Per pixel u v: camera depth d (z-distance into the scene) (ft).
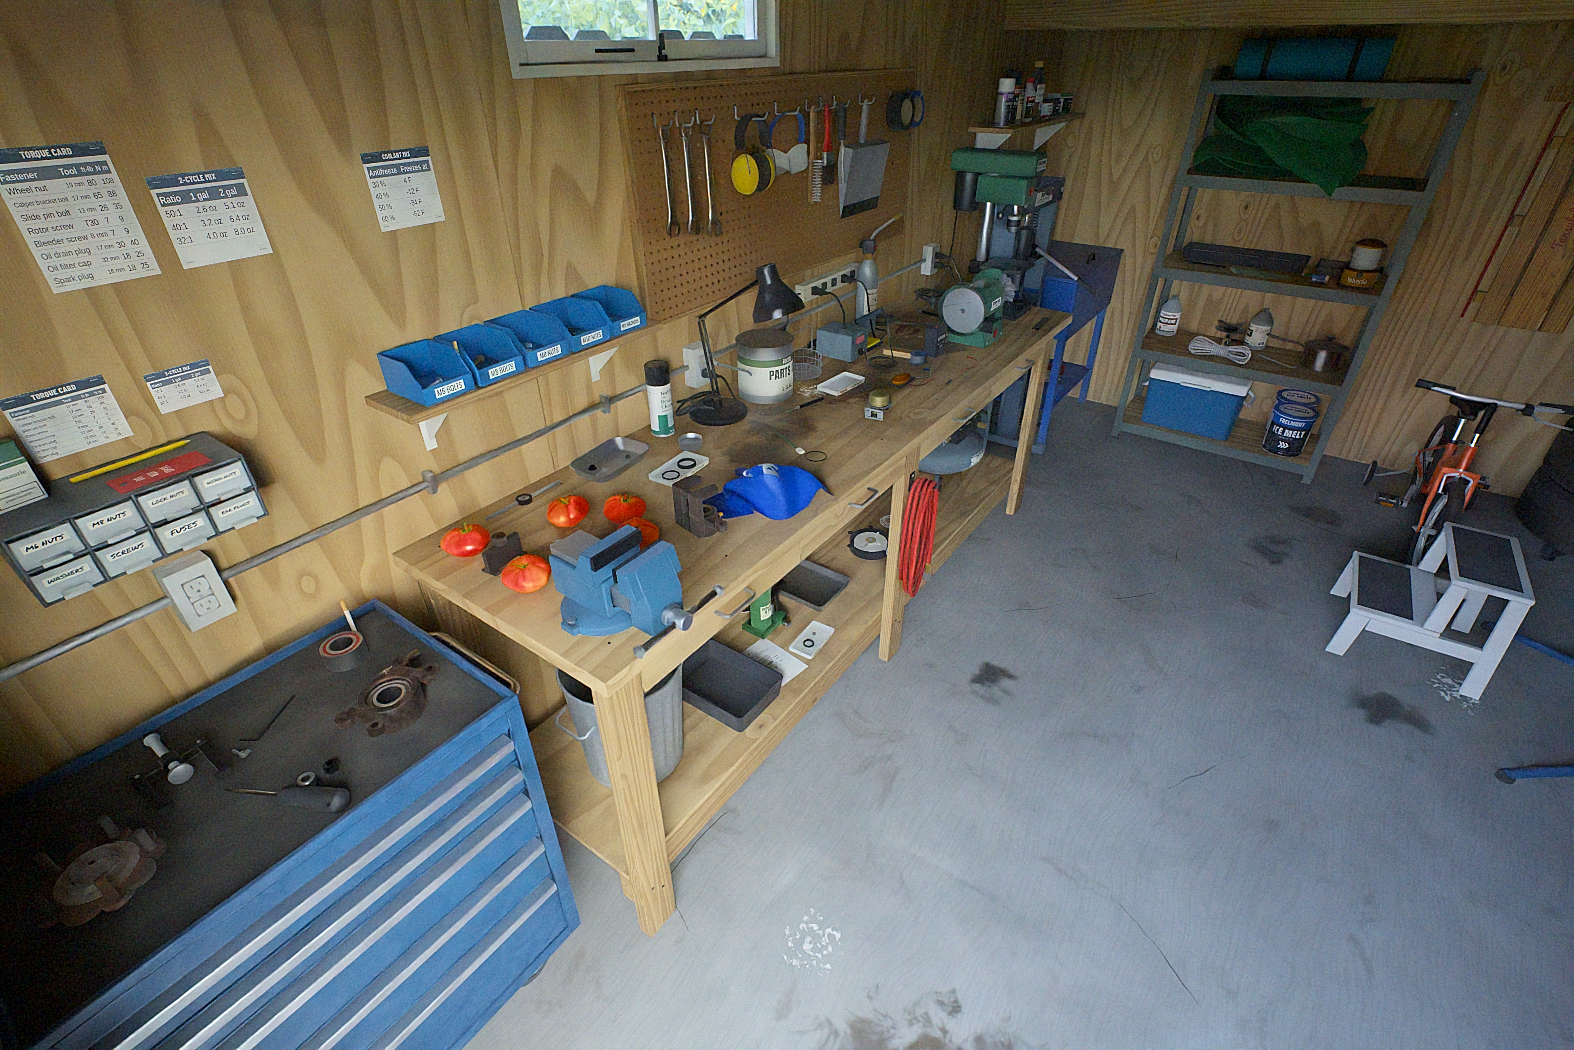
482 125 4.766
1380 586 8.449
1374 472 11.321
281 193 3.996
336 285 4.360
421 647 4.629
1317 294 10.495
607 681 4.117
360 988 3.960
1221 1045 5.186
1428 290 10.821
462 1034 4.787
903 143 8.872
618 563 4.345
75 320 3.489
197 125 3.627
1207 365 11.720
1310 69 9.677
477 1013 4.838
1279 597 9.331
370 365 4.664
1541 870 6.253
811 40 7.080
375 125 4.263
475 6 4.505
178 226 3.685
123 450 3.788
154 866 3.223
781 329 8.147
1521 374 10.630
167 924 3.178
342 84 4.068
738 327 7.538
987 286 8.410
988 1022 5.320
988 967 5.636
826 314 8.813
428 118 4.486
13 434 3.438
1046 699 7.921
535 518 5.537
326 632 4.731
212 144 3.696
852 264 8.829
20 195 3.218
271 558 4.474
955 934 5.846
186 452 3.827
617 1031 5.291
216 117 3.676
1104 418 13.780
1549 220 9.484
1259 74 10.015
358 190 4.297
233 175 3.800
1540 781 6.998
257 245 3.977
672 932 5.878
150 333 3.729
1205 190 11.869
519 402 5.660
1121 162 12.380
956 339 8.658
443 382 4.580
